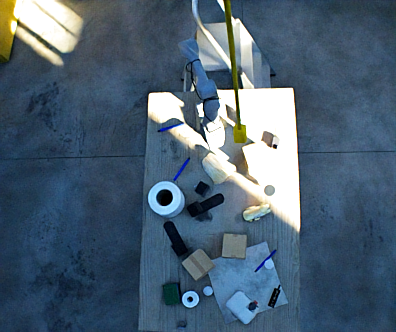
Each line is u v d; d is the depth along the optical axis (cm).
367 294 246.7
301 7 308.3
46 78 329.5
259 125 198.7
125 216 287.2
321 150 276.5
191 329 178.8
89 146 306.1
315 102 286.1
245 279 180.8
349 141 274.7
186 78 307.6
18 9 349.2
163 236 192.2
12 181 309.7
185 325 179.7
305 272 257.3
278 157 193.0
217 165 194.1
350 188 266.4
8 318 281.3
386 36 290.4
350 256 254.9
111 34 330.0
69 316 274.7
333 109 282.6
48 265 287.0
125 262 278.6
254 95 203.2
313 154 276.7
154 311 183.6
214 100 159.4
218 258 185.2
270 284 178.3
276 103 200.2
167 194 197.2
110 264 279.9
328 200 266.9
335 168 271.6
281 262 180.2
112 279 276.9
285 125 196.5
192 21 320.5
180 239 190.3
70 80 324.7
